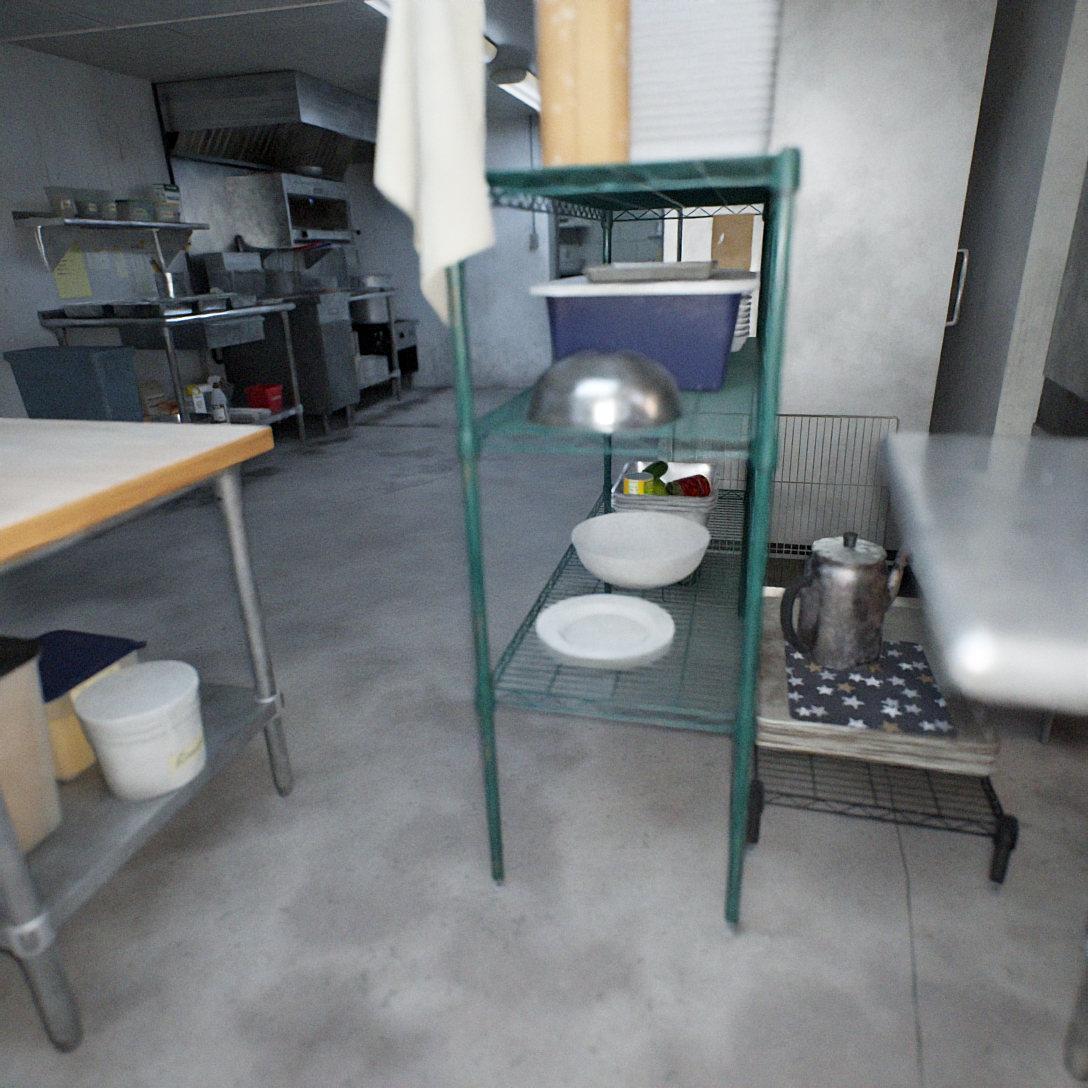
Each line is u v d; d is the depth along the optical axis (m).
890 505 2.347
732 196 1.668
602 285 1.247
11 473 1.187
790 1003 1.208
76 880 1.157
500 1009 1.213
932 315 2.134
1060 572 0.577
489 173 0.986
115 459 1.252
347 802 1.682
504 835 1.571
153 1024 1.211
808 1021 1.179
